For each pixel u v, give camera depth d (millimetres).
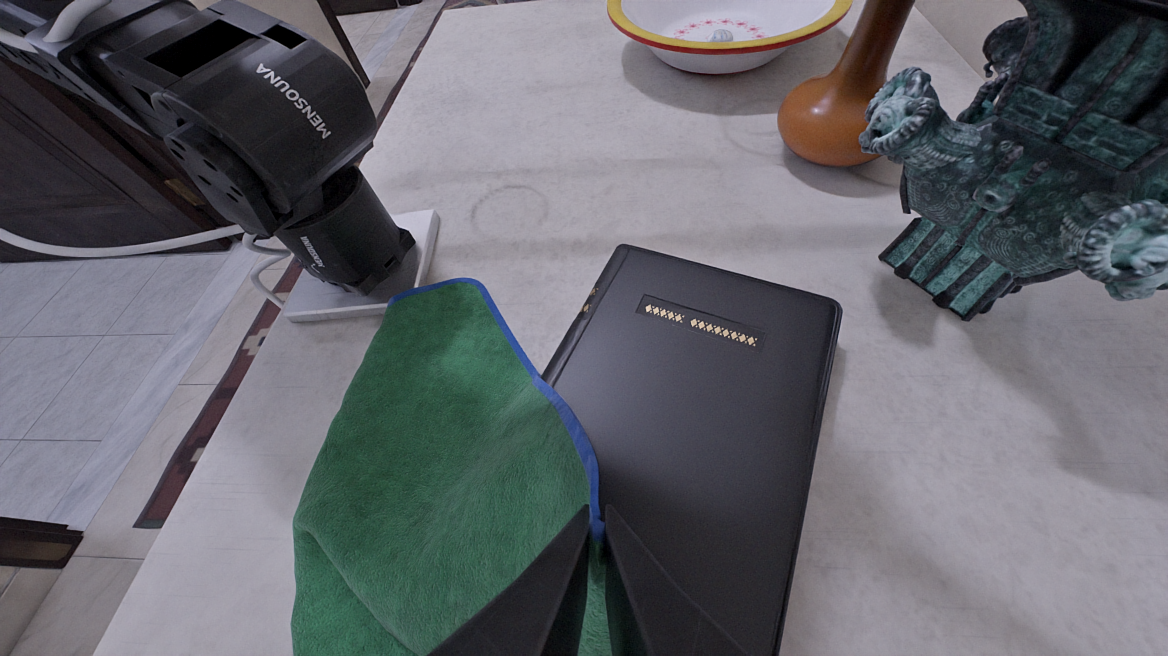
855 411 210
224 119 164
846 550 178
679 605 72
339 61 193
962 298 227
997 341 223
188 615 189
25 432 1137
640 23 416
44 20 178
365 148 246
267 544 202
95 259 1523
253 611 187
